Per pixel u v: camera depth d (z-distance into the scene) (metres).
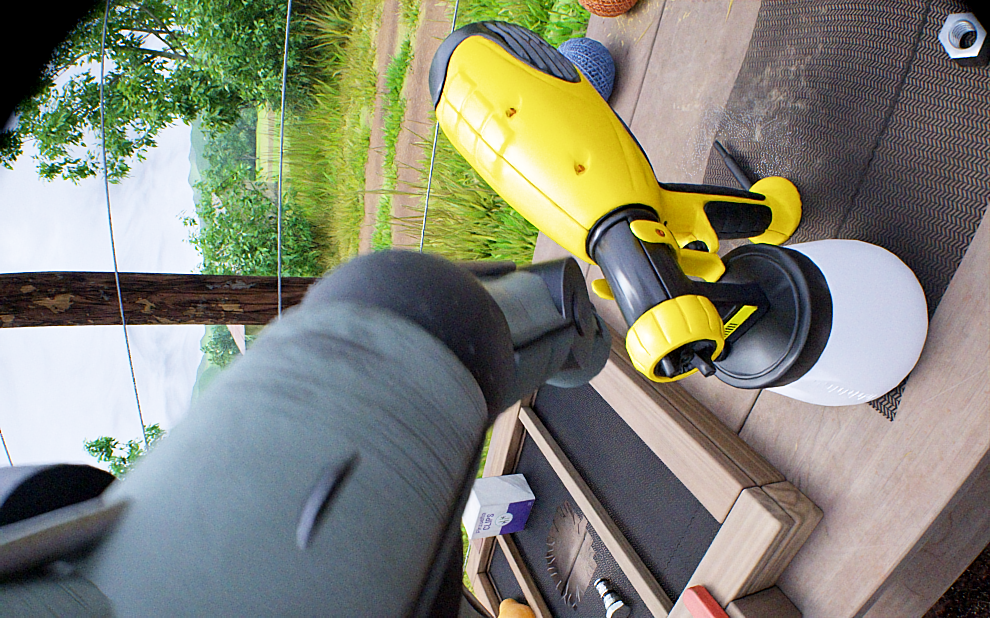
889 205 0.319
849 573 0.358
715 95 0.442
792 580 0.402
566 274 0.069
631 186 0.271
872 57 0.315
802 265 0.266
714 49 0.438
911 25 0.285
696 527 0.452
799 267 0.264
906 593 0.828
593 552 0.599
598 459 0.635
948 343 0.294
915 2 0.279
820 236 0.366
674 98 0.488
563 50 0.540
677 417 0.446
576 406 0.616
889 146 0.314
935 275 0.297
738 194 0.348
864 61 0.320
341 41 7.243
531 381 0.054
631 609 0.592
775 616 0.384
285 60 0.652
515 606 0.707
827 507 0.374
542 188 0.281
